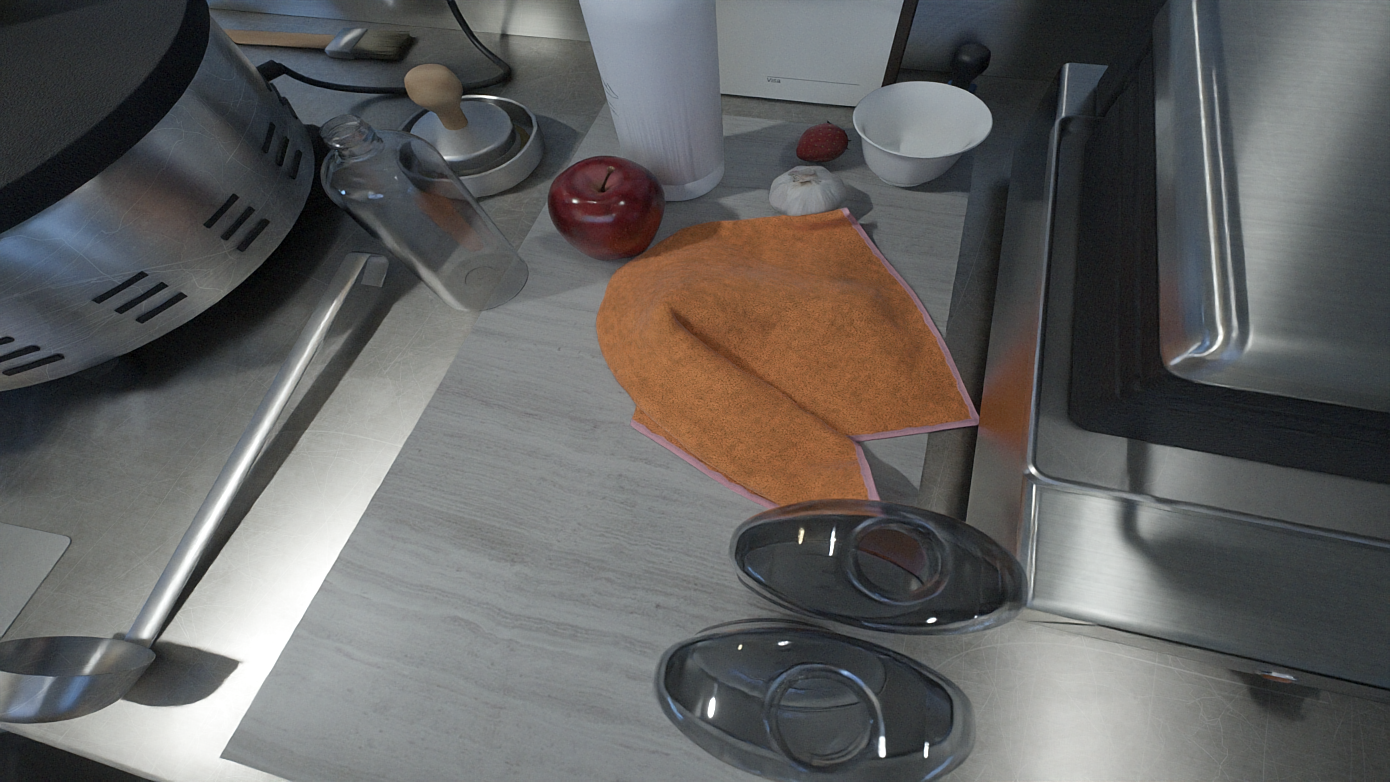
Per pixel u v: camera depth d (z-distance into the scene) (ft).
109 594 1.194
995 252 1.452
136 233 1.218
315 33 2.082
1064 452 0.862
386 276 1.539
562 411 1.314
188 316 1.407
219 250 1.377
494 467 1.262
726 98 1.782
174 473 1.312
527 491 1.232
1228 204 0.649
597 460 1.254
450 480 1.254
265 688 1.086
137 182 1.177
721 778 0.977
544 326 1.424
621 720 1.026
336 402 1.371
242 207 1.392
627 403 1.313
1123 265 0.838
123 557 1.228
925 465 1.212
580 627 1.101
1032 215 1.184
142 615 1.158
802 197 1.419
